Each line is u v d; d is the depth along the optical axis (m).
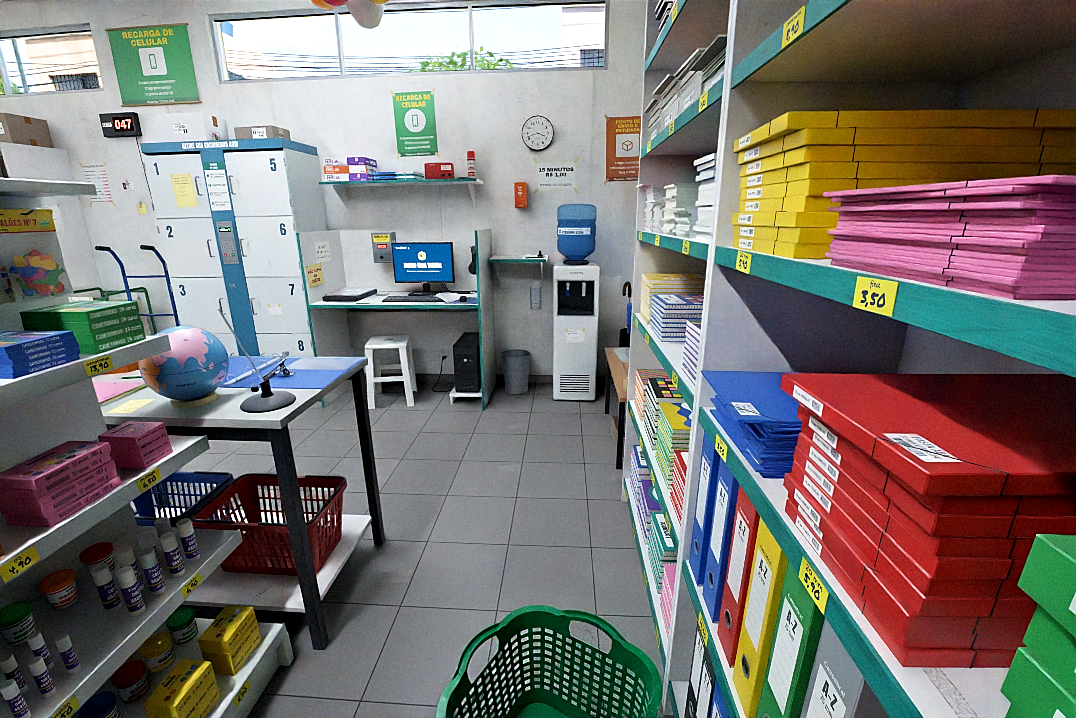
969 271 0.339
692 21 1.245
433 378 3.825
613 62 3.082
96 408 1.178
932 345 0.834
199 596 1.471
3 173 3.539
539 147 3.242
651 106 1.587
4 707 0.792
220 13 3.146
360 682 1.338
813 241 0.599
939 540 0.363
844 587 0.489
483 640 1.118
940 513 0.355
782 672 0.614
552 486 2.329
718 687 0.846
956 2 0.481
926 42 0.597
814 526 0.550
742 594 0.771
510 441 2.803
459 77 3.166
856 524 0.469
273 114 3.297
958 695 0.376
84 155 3.470
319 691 1.311
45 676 0.804
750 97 0.800
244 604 1.442
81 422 1.140
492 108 3.211
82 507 0.889
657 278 1.705
